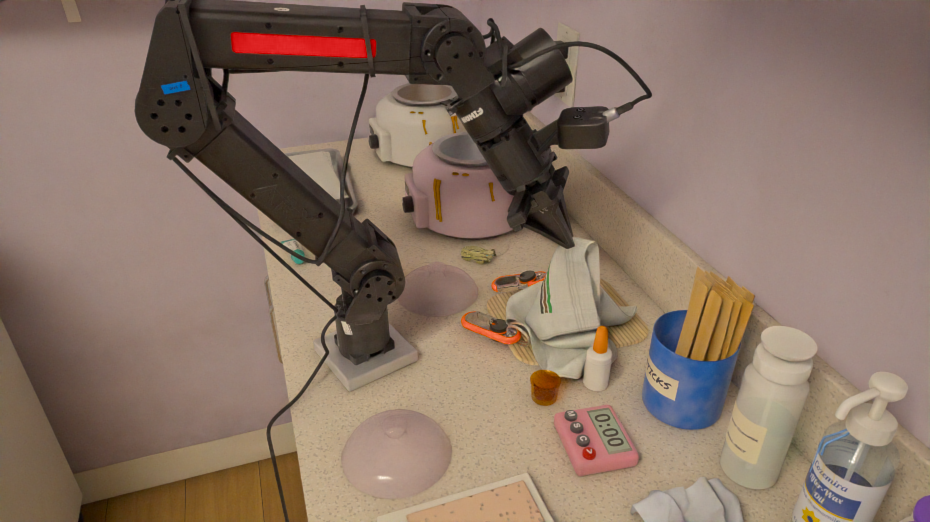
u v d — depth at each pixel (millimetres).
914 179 543
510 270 981
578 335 806
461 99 700
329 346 813
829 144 615
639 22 863
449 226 1031
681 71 799
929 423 570
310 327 871
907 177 548
